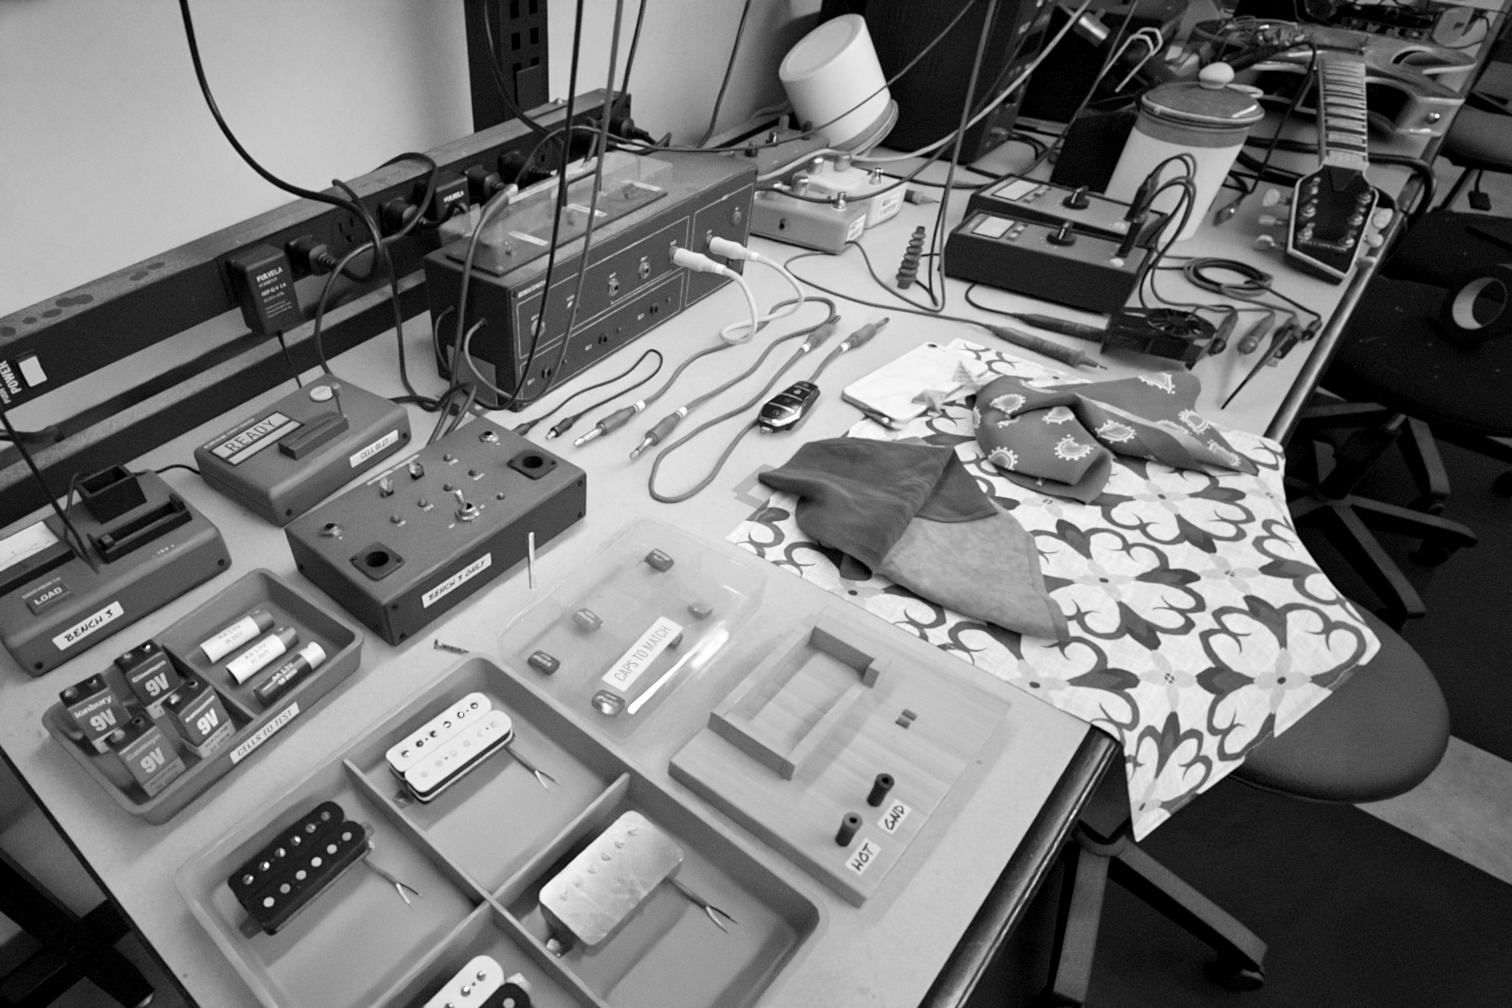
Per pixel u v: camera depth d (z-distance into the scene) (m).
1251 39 1.216
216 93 0.735
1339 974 1.112
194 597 0.580
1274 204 0.887
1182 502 0.595
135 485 0.576
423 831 0.419
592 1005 0.364
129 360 0.806
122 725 0.443
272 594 0.560
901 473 0.591
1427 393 1.239
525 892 0.417
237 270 0.637
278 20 0.739
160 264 0.630
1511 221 1.593
